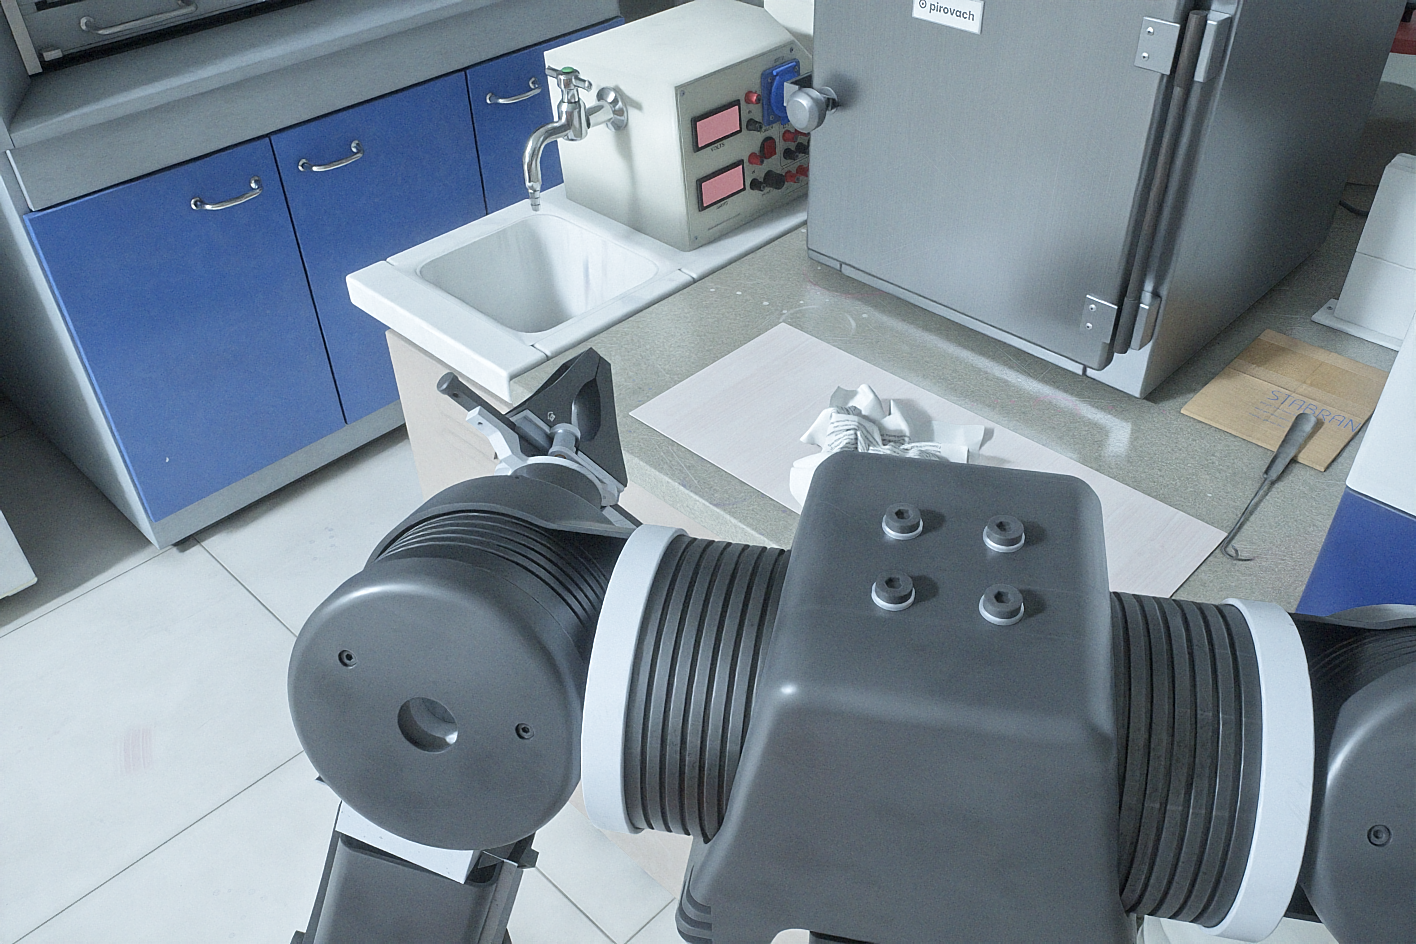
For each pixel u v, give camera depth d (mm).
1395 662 340
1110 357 1025
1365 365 1095
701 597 364
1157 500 956
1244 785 323
